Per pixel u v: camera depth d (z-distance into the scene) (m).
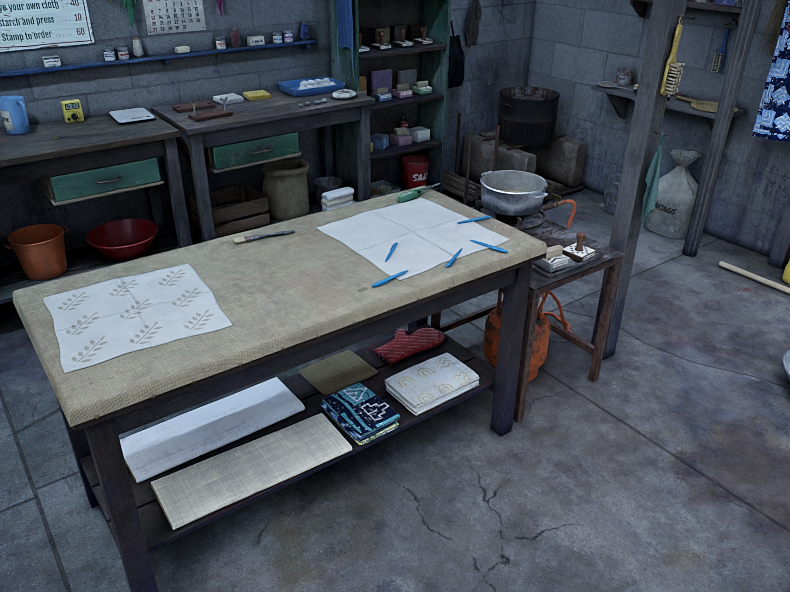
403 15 4.127
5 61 3.028
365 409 2.265
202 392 1.661
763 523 2.197
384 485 2.331
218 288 1.898
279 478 2.029
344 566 2.042
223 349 1.637
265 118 3.331
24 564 2.040
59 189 2.929
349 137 4.051
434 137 4.438
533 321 2.398
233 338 1.678
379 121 4.343
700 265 3.802
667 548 2.108
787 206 3.642
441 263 2.042
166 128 3.134
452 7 4.339
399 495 2.292
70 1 3.074
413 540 2.128
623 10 4.199
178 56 3.402
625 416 2.657
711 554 2.089
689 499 2.285
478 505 2.255
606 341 2.938
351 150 4.075
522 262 2.138
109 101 3.354
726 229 4.060
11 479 2.343
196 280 1.935
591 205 4.567
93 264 3.329
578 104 4.684
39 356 1.647
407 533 2.152
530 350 2.463
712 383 2.848
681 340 3.134
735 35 3.340
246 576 2.009
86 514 2.211
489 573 2.024
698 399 2.753
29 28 3.024
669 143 4.204
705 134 3.996
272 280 1.941
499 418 2.519
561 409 2.693
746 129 3.792
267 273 1.979
